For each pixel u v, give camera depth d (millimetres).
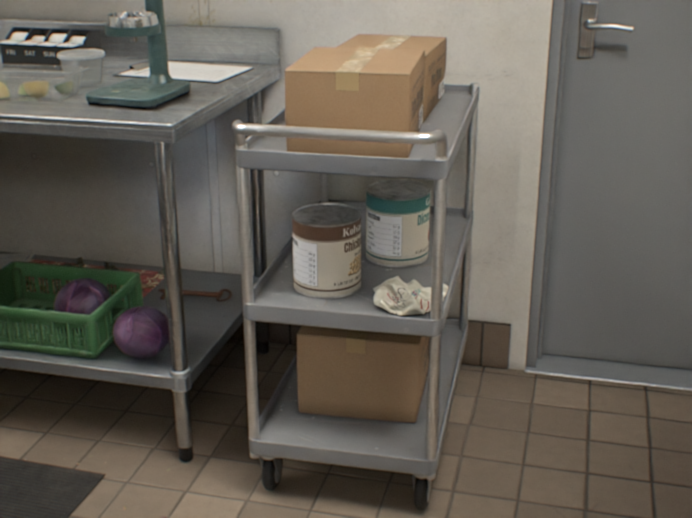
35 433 2607
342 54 2138
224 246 3027
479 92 2654
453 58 2639
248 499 2327
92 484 2377
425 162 1915
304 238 2163
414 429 2332
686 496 2329
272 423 2360
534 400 2758
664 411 2698
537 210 2751
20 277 2764
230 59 2772
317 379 2359
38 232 3183
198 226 3025
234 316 2703
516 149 2686
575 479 2397
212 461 2477
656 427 2620
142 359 2464
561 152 2768
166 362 2448
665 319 2870
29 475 2413
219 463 2468
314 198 2892
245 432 2606
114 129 2117
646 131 2688
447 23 2609
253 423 2236
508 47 2591
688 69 2602
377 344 2292
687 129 2659
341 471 2431
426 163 1916
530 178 2706
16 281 2759
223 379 2880
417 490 2232
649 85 2642
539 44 2569
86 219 3118
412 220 2335
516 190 2728
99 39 2713
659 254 2804
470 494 2342
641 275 2840
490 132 2687
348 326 2086
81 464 2465
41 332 2472
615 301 2889
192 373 2407
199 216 3011
